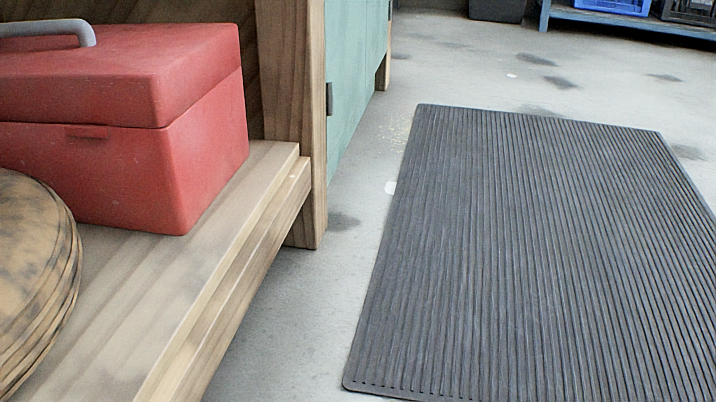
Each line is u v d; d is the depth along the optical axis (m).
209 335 0.452
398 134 1.150
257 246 0.550
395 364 0.619
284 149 0.688
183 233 0.528
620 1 2.005
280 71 0.652
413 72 1.507
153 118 0.453
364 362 0.623
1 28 0.531
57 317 0.376
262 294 0.729
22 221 0.394
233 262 0.528
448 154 1.062
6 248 0.364
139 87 0.437
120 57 0.481
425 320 0.678
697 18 1.807
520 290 0.721
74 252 0.417
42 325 0.358
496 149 1.082
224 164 0.598
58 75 0.450
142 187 0.502
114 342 0.412
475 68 1.547
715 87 1.503
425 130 1.158
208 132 0.545
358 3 0.870
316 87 0.675
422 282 0.740
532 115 1.238
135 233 0.537
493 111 1.254
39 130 0.490
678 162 1.046
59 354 0.400
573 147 1.089
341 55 0.794
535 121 1.207
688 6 1.787
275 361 0.630
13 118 0.489
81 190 0.524
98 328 0.424
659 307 0.680
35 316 0.352
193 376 0.428
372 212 0.895
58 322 0.375
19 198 0.421
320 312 0.699
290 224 0.661
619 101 1.349
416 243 0.815
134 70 0.443
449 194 0.933
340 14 0.751
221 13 0.675
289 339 0.660
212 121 0.551
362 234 0.843
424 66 1.556
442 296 0.712
